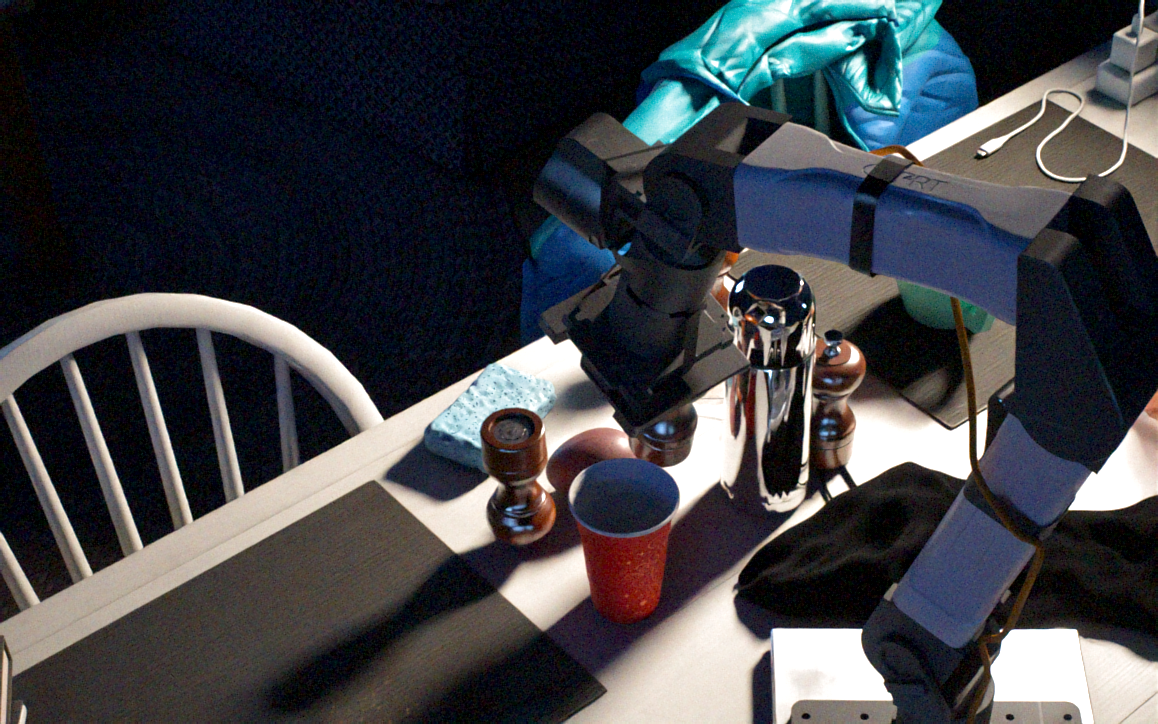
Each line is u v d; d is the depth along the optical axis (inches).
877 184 39.86
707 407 62.02
